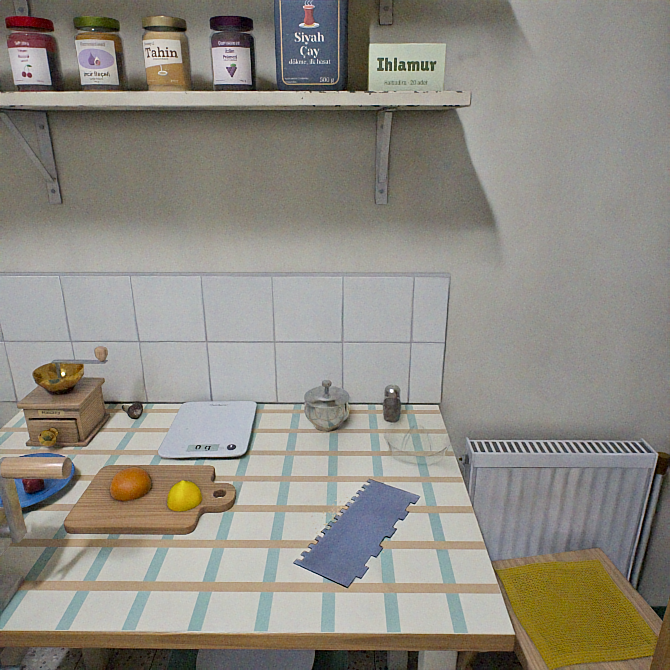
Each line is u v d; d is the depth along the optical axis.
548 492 1.251
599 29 1.013
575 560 1.232
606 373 1.255
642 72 1.037
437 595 0.762
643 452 1.228
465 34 1.018
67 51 1.034
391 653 1.439
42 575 0.797
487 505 1.265
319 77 0.915
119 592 0.767
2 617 0.729
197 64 1.040
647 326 1.214
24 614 0.733
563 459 1.220
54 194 1.122
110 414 1.239
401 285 1.182
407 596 0.761
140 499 0.933
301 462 1.063
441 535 0.873
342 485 0.995
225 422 1.170
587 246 1.154
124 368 1.257
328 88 0.921
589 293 1.189
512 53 1.028
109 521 0.881
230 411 1.215
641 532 1.324
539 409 1.289
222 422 1.170
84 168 1.108
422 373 1.255
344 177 1.109
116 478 0.939
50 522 0.903
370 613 0.734
